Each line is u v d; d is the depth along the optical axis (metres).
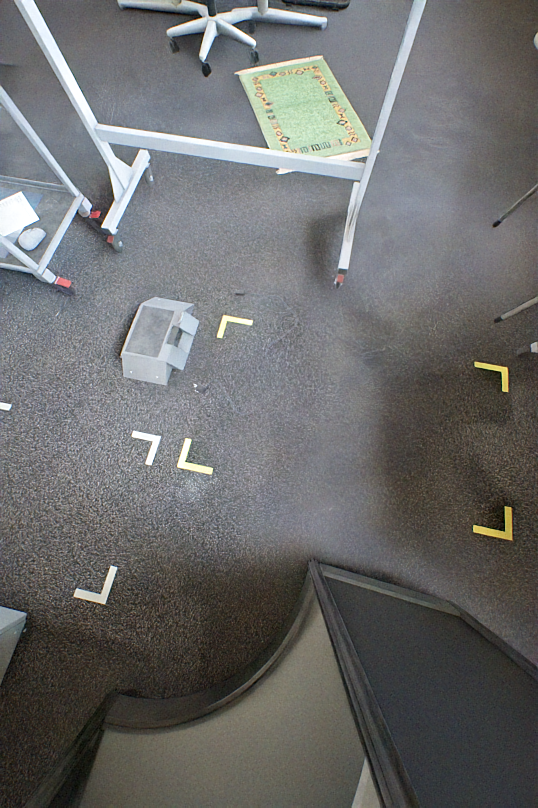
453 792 0.262
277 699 0.707
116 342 1.092
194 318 1.097
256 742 0.683
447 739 0.321
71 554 0.878
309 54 1.631
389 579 0.858
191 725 0.656
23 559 0.874
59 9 1.766
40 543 0.887
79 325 1.113
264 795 0.656
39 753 0.742
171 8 1.713
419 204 1.298
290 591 0.849
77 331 1.105
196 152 0.955
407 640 0.523
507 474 0.949
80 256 1.211
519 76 1.573
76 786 0.625
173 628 0.822
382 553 0.879
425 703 0.370
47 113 1.480
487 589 0.851
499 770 0.299
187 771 0.668
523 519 0.908
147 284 1.169
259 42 1.665
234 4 1.783
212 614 0.832
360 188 0.950
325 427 0.995
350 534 0.895
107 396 1.028
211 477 0.945
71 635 0.817
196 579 0.858
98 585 0.853
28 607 0.837
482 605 0.839
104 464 0.957
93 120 0.943
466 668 0.483
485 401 1.023
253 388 1.037
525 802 0.272
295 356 1.075
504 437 0.985
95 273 1.185
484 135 1.433
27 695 0.777
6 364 1.064
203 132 1.438
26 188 1.097
